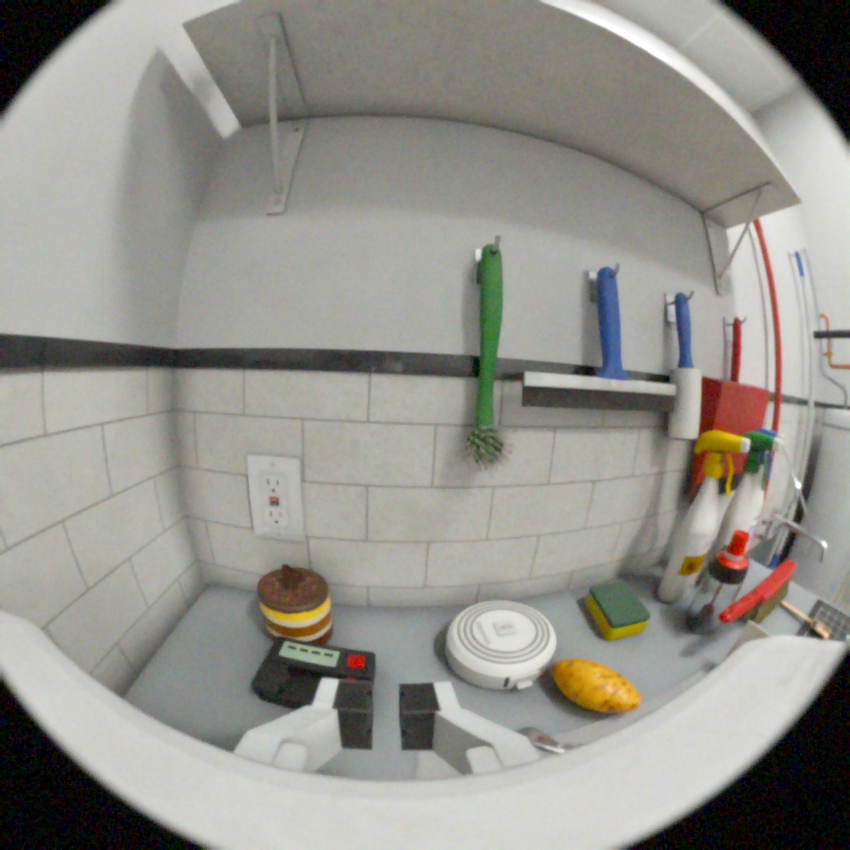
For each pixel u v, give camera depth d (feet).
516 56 0.608
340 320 1.110
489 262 1.019
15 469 0.269
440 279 1.126
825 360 1.561
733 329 1.184
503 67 0.683
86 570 0.455
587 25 0.343
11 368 0.269
